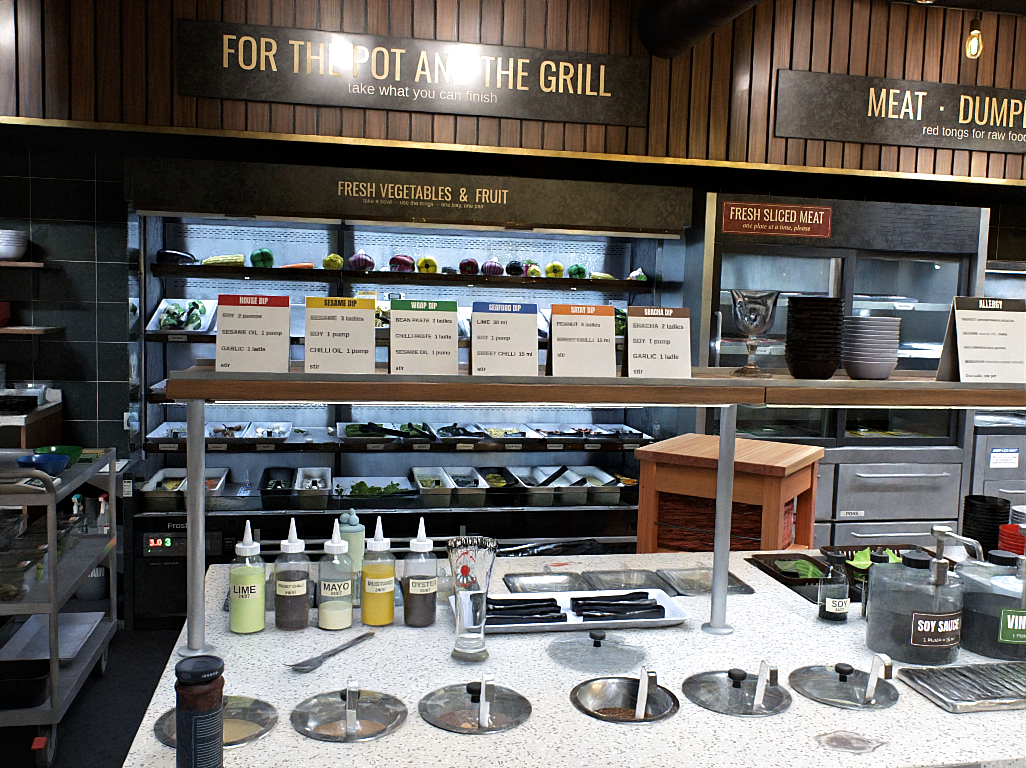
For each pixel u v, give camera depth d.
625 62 4.343
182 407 4.734
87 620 3.552
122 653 3.787
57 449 3.282
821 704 1.370
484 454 5.016
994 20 4.710
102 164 4.633
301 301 4.755
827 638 1.645
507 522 4.279
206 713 1.051
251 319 1.400
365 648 1.534
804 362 1.651
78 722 3.176
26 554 3.327
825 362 1.643
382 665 1.465
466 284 4.571
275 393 1.353
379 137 4.179
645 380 1.464
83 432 4.734
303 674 1.421
